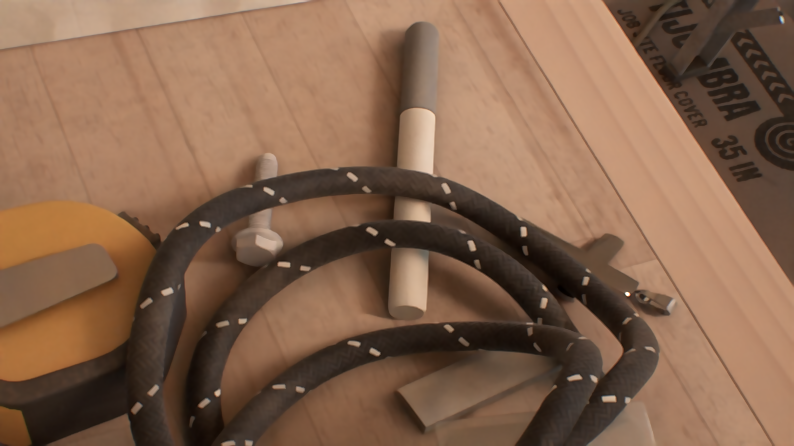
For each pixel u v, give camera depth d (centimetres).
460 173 56.3
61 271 48.0
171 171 55.4
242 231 52.2
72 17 59.1
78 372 46.3
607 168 57.0
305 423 50.0
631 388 44.6
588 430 43.3
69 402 46.9
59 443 49.0
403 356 51.7
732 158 171.7
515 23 60.8
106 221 49.8
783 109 176.4
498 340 49.9
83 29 58.8
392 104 57.9
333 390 50.8
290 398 49.0
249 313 51.2
